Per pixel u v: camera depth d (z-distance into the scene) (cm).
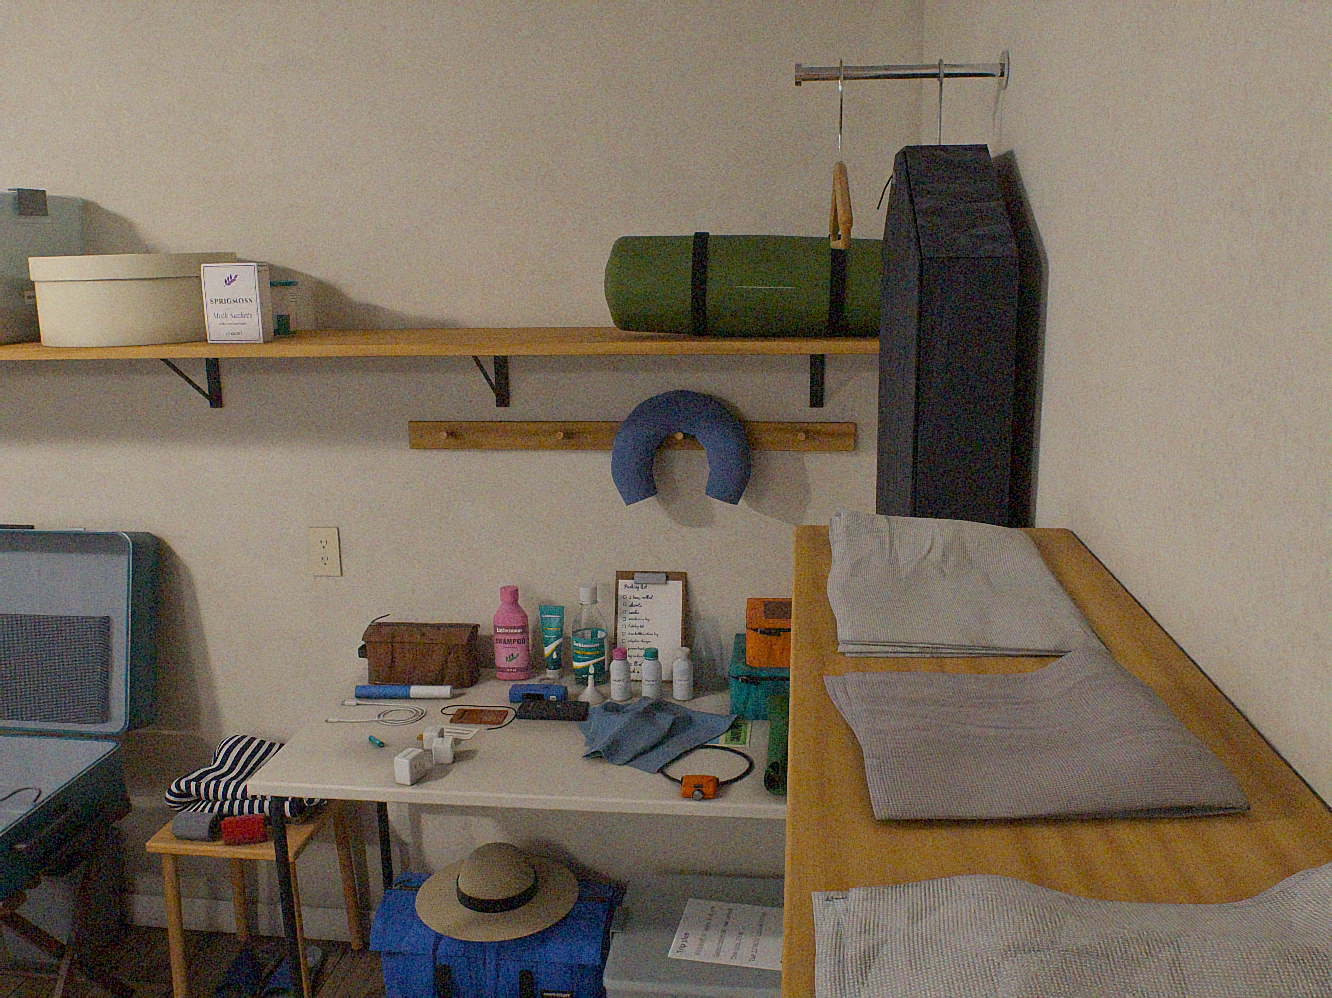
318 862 276.3
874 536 91.5
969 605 76.2
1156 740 52.1
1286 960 34.6
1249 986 33.7
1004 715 57.9
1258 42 57.6
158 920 284.3
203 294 212.3
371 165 238.0
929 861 45.4
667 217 233.5
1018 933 36.5
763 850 261.8
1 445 262.0
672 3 224.3
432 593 257.4
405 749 215.5
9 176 247.6
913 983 35.7
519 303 240.8
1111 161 85.9
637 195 233.2
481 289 241.1
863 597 78.0
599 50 227.8
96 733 247.6
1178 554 70.2
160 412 255.5
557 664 249.0
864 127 225.2
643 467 234.6
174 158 242.5
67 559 261.5
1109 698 56.6
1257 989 33.5
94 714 255.6
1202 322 66.2
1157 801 48.2
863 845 46.8
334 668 264.3
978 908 38.9
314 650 263.9
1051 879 43.9
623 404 242.9
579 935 238.8
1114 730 53.9
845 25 221.5
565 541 251.1
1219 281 63.4
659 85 228.0
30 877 214.0
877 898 41.7
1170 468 71.9
